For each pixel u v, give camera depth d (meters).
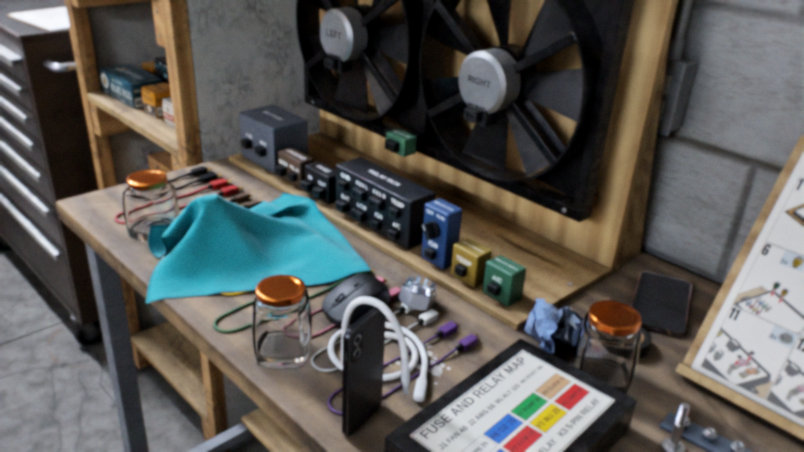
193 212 1.107
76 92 1.932
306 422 0.833
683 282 1.121
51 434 1.991
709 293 1.114
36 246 2.329
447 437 0.758
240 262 1.110
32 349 2.307
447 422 0.777
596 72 0.979
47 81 1.873
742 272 0.908
